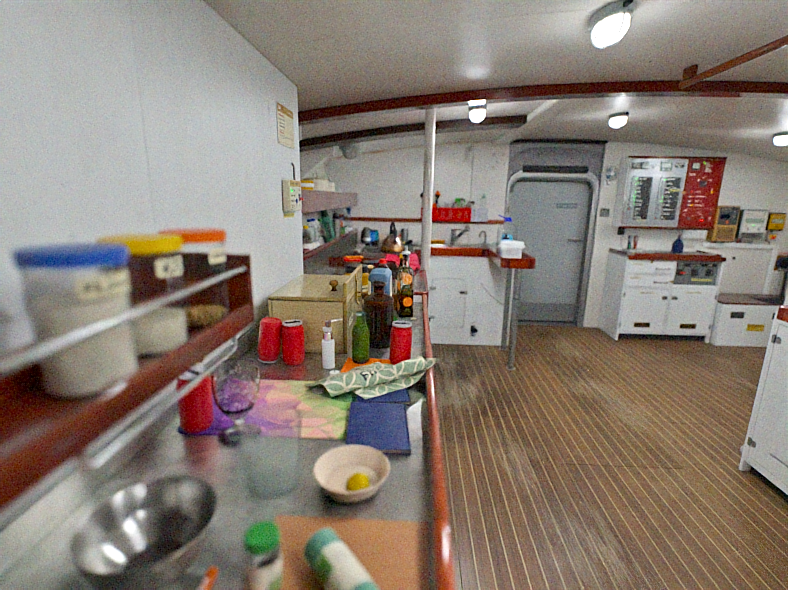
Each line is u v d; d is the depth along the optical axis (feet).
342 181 14.993
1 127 1.777
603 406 9.759
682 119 10.378
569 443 8.249
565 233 15.400
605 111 9.727
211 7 3.523
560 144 14.478
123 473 2.465
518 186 15.094
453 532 6.000
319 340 4.377
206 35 3.452
